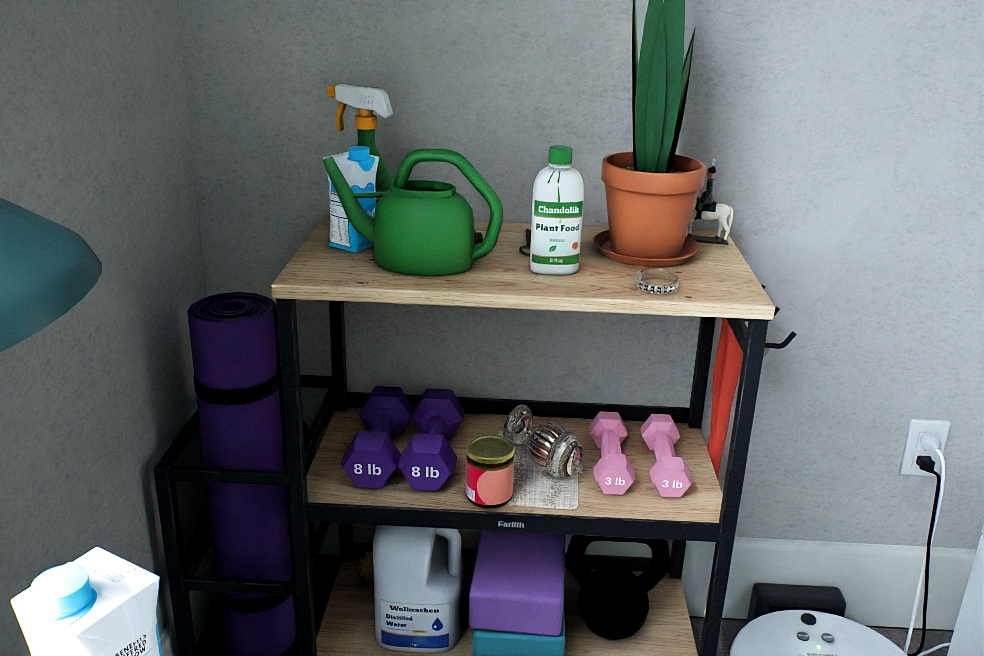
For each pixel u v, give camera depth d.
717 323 1.581
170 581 1.413
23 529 1.037
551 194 1.226
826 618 1.684
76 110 1.116
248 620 1.478
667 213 1.291
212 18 1.420
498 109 1.455
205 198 1.533
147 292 1.349
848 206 1.491
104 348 1.218
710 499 1.410
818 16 1.380
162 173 1.385
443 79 1.441
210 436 1.358
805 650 1.606
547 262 1.263
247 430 1.347
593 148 1.472
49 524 1.095
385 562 1.475
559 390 1.644
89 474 1.191
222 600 1.482
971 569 1.599
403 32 1.416
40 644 0.515
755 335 1.211
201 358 1.309
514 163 1.488
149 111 1.328
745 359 1.232
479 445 1.366
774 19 1.385
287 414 1.289
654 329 1.590
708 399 1.638
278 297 1.214
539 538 1.598
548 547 1.575
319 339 1.626
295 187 1.519
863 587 1.765
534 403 1.630
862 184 1.476
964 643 1.614
